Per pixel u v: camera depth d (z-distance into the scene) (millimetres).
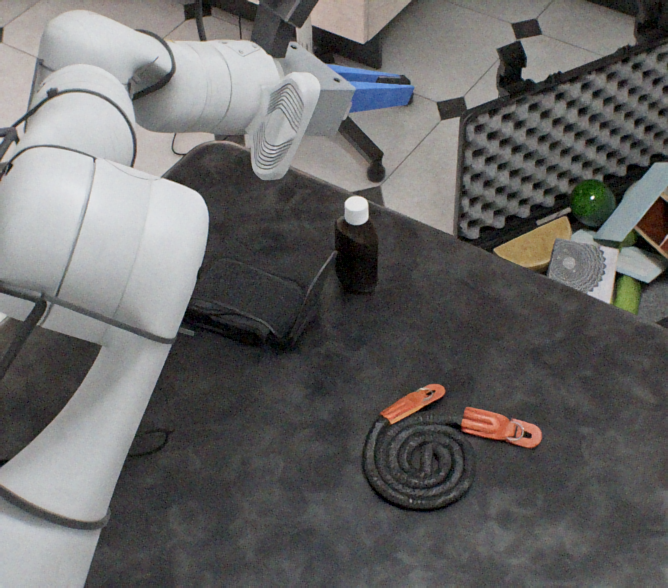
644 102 2425
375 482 1347
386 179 2766
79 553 718
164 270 692
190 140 2858
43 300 676
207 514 1337
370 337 1494
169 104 1043
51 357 1484
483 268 1570
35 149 702
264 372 1461
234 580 1286
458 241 1604
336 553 1304
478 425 1393
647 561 1293
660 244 2316
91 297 688
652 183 2382
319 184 1675
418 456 1381
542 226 2396
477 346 1484
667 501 1340
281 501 1346
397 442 1381
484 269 1569
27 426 1418
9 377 1466
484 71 3005
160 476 1369
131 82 995
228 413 1423
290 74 1080
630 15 3137
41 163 687
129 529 1327
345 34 2920
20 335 681
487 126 2247
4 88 2990
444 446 1378
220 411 1426
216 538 1318
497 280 1556
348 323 1509
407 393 1439
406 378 1453
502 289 1545
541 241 2380
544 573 1285
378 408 1425
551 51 3051
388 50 3064
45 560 703
